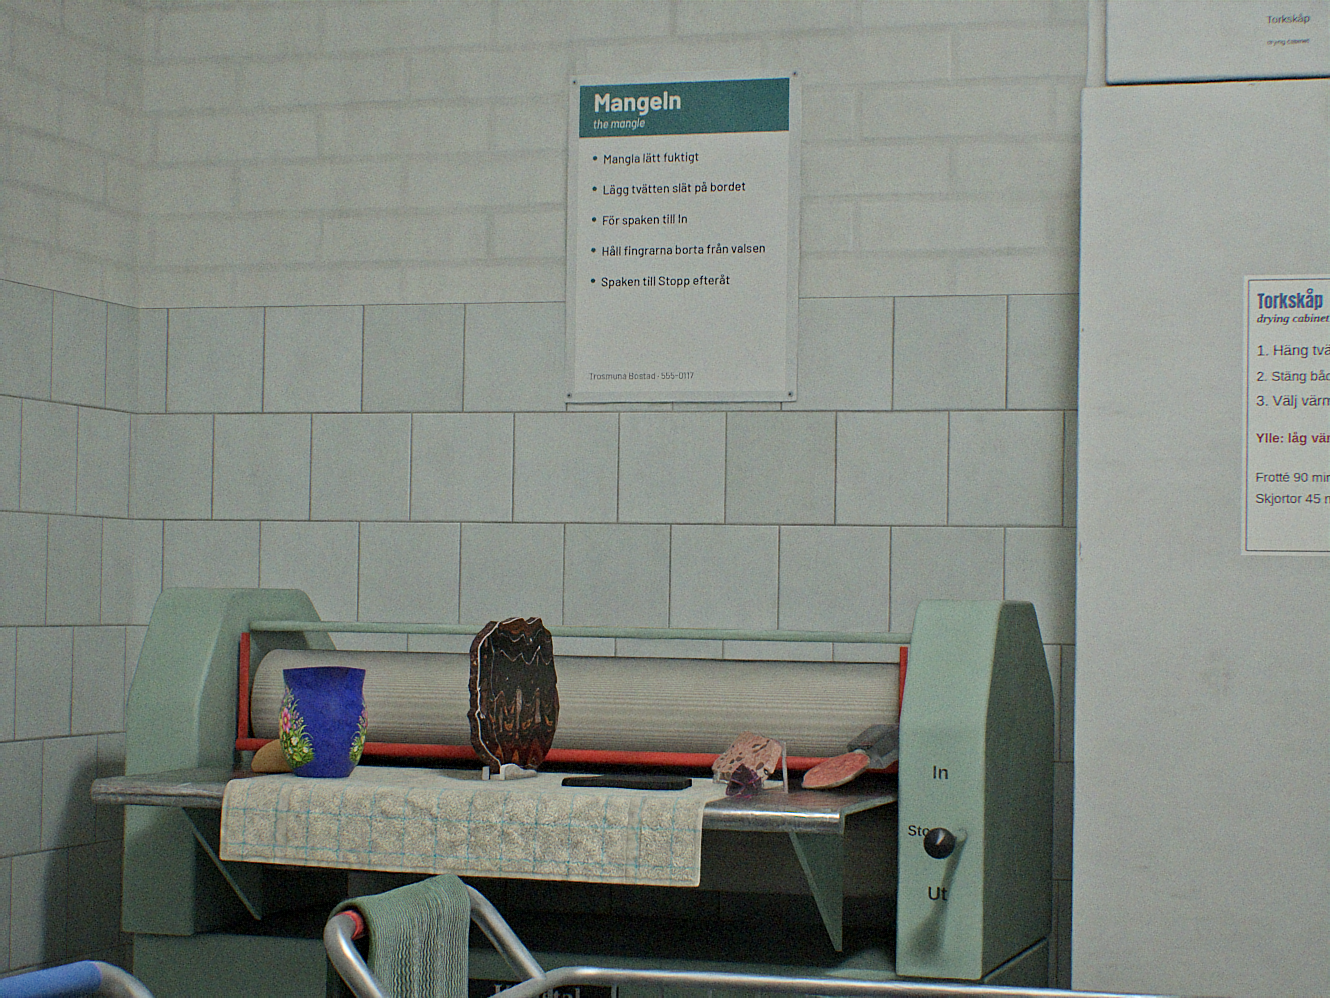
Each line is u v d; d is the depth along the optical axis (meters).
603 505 3.890
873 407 3.784
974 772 3.164
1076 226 3.717
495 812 3.041
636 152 3.887
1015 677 3.341
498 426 3.939
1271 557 3.013
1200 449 3.038
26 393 3.804
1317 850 2.988
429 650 3.958
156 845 3.456
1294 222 3.017
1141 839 3.043
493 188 3.959
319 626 3.550
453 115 3.980
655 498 3.869
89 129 3.972
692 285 3.857
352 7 4.031
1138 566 3.054
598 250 3.898
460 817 3.051
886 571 3.771
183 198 4.099
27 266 3.813
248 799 3.128
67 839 3.916
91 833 3.981
